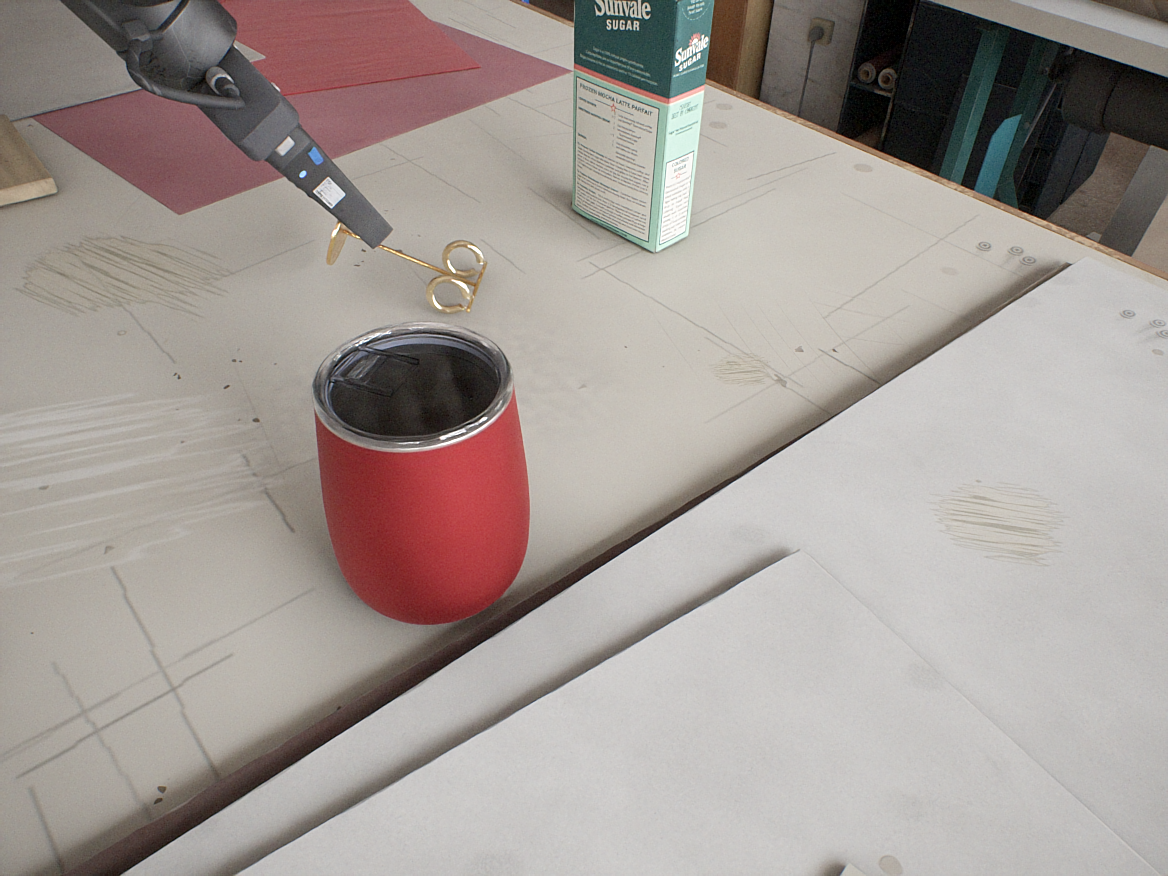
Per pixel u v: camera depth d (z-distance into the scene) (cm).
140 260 63.8
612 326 59.2
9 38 95.5
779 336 58.9
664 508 47.0
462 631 40.9
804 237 68.7
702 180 75.5
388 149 78.4
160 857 31.8
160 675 38.7
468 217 69.7
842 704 36.7
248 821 32.9
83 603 41.5
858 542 43.9
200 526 45.2
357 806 32.9
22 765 35.6
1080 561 43.3
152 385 53.4
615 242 67.4
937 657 39.0
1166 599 41.7
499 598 42.3
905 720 36.3
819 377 55.7
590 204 68.2
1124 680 38.4
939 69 242.0
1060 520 45.3
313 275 62.9
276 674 38.9
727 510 45.2
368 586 38.3
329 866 31.3
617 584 41.5
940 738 35.8
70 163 74.8
